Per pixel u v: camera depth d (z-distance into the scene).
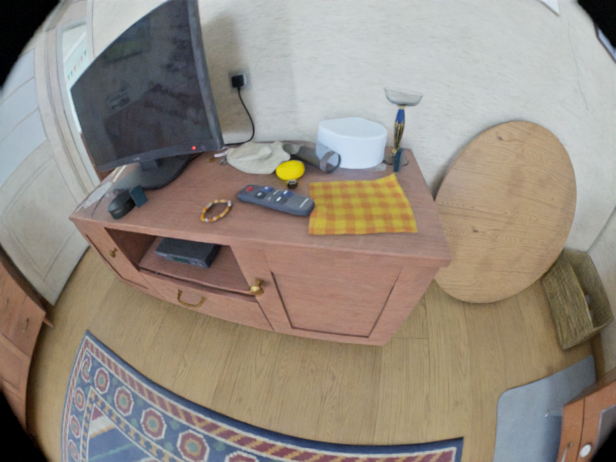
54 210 0.751
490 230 0.626
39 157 0.496
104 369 0.562
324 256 0.362
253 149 0.630
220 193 0.468
